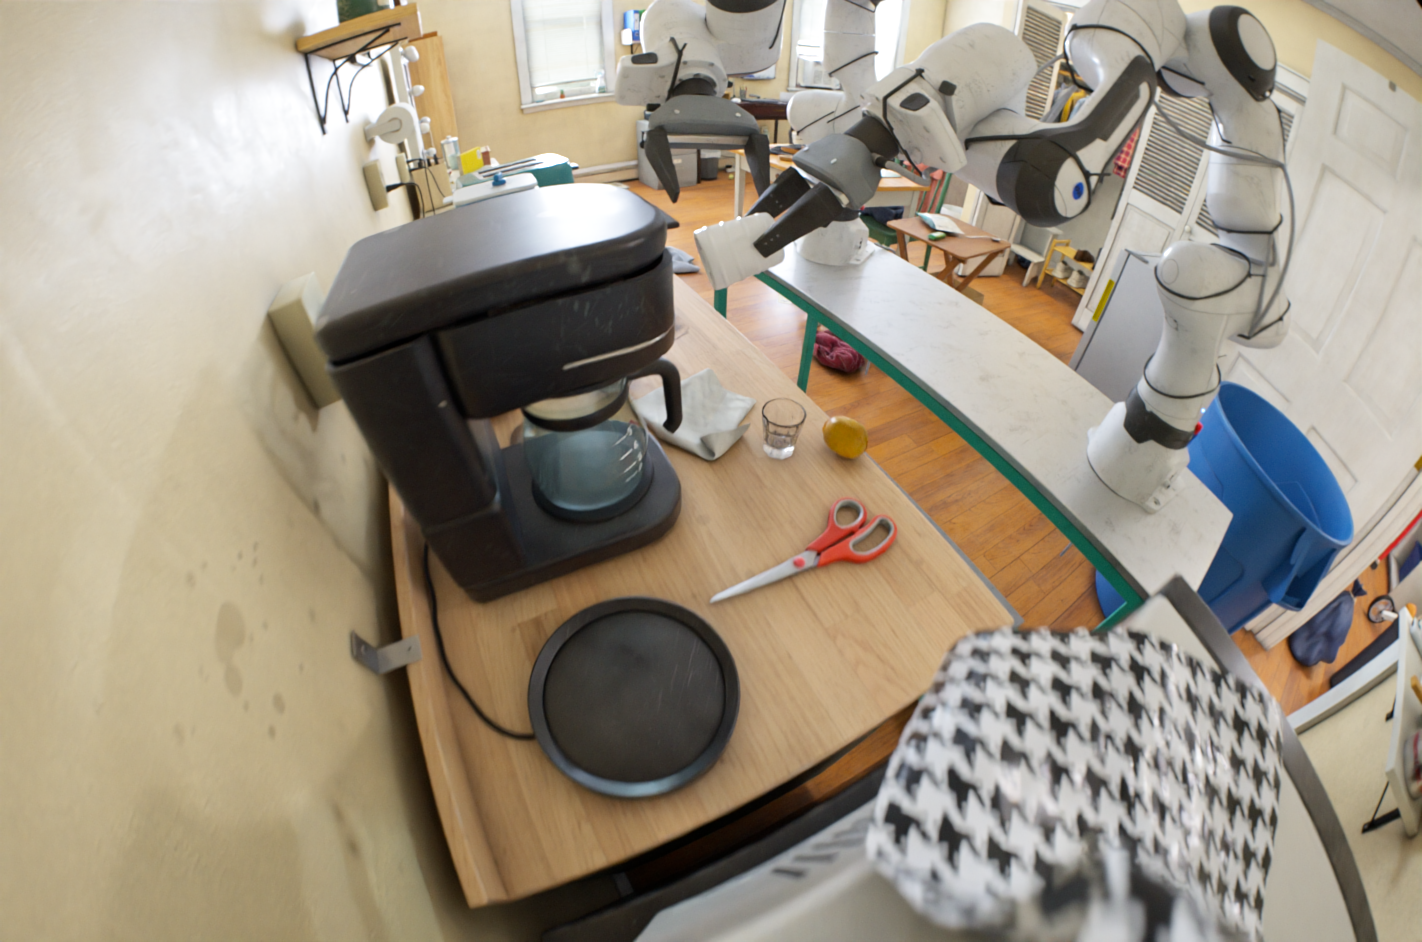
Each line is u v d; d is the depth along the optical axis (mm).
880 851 113
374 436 273
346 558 376
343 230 609
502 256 253
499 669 404
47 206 61
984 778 135
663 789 324
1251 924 65
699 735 358
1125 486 591
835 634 430
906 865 109
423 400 274
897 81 327
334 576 339
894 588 460
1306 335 795
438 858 290
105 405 117
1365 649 770
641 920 289
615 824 324
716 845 981
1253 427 979
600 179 4223
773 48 463
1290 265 773
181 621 146
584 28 3129
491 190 643
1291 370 888
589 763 341
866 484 549
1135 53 242
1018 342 872
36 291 66
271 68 304
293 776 184
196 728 130
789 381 673
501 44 2933
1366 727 287
